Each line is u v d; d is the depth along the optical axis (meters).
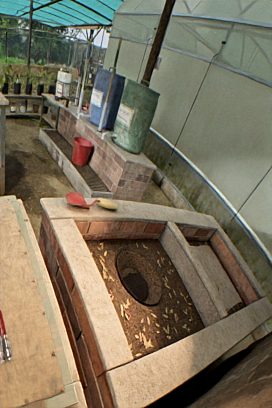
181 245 0.801
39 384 0.471
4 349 0.508
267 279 1.011
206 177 1.503
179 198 2.027
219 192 1.379
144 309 0.746
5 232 0.695
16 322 0.541
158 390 0.477
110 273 0.830
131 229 0.895
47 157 2.385
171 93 1.584
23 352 0.506
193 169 1.675
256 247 1.084
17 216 0.745
